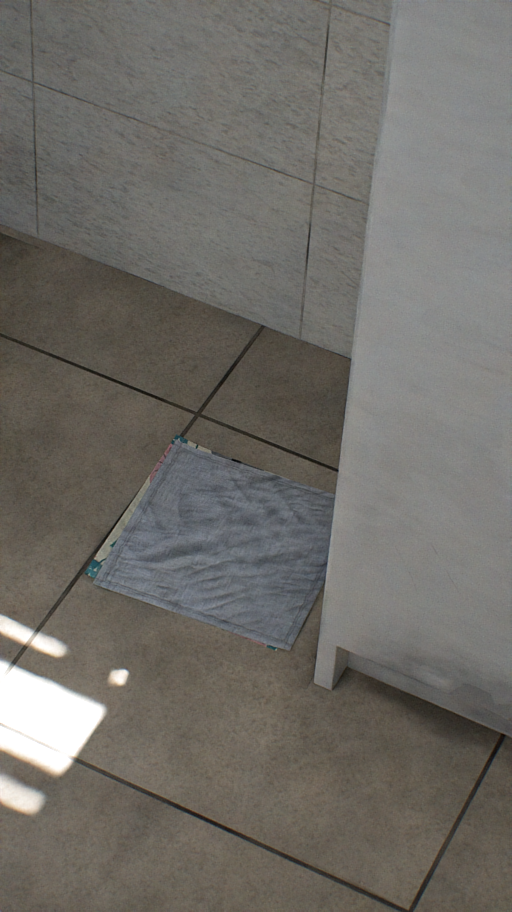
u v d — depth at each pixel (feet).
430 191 4.626
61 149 6.999
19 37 6.755
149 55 6.550
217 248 6.964
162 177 6.868
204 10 6.332
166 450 6.683
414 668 5.747
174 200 6.911
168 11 6.399
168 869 5.694
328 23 6.150
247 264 6.948
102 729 5.986
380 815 5.839
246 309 7.089
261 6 6.223
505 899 5.681
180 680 6.112
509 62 4.307
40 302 7.127
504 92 4.362
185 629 6.236
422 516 5.330
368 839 5.786
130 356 6.977
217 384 6.910
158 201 6.948
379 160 4.637
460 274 4.743
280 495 6.592
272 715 6.045
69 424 6.761
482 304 4.771
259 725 6.020
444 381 4.984
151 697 6.067
